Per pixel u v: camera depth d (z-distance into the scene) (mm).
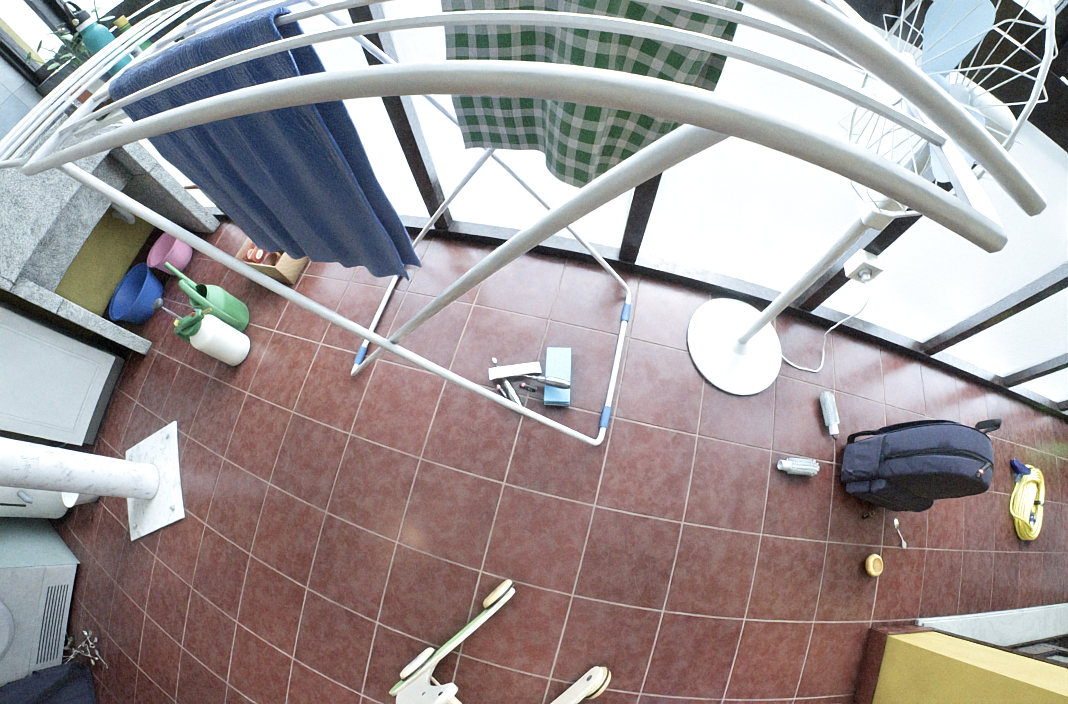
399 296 1137
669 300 1129
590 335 1085
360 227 461
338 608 798
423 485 931
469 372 1045
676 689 732
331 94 119
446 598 826
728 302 1112
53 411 703
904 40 306
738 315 1085
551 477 943
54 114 199
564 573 855
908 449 670
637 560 865
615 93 107
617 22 130
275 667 711
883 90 301
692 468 950
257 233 521
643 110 111
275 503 894
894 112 118
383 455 957
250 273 377
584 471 949
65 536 752
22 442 418
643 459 959
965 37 191
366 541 871
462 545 878
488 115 413
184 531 834
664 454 963
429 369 595
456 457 960
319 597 805
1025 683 270
